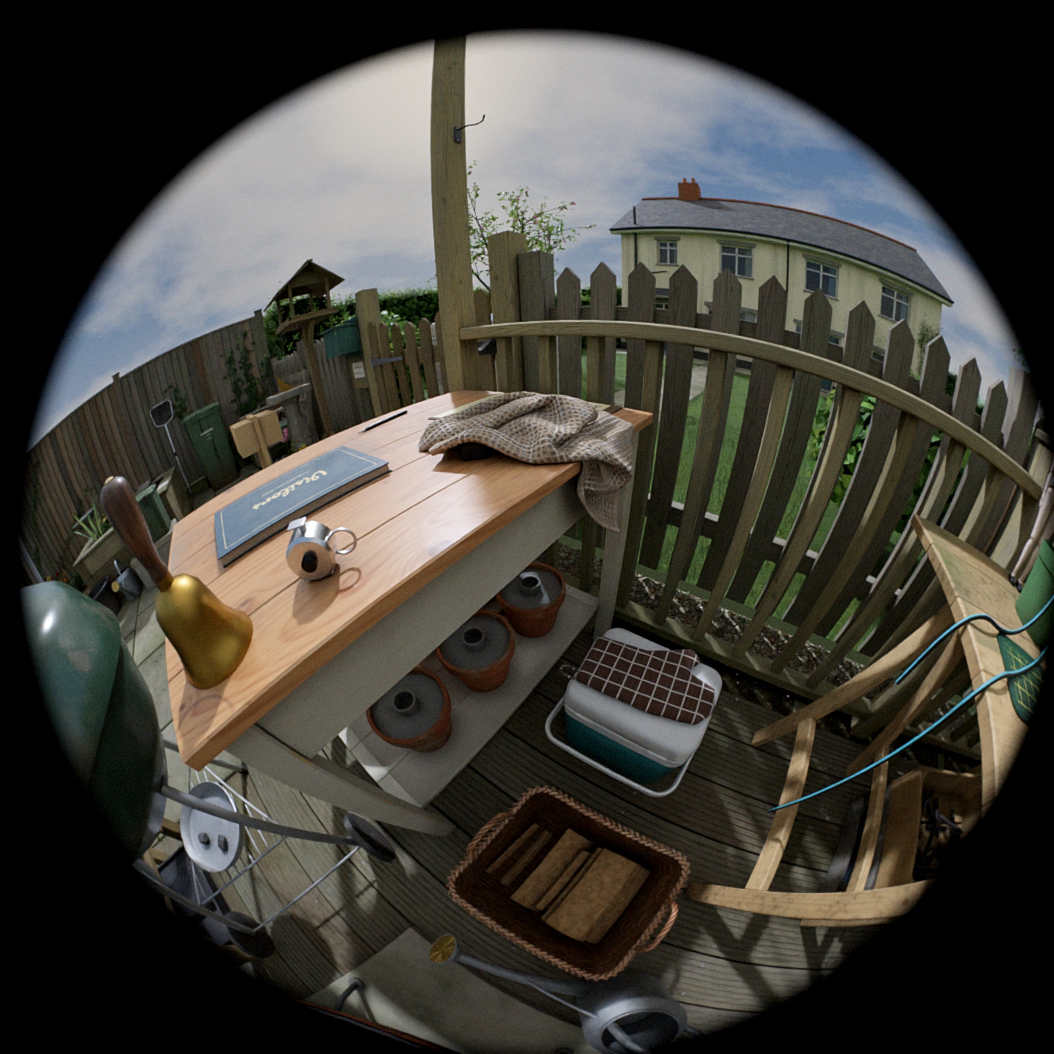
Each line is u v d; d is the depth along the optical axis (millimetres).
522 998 210
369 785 339
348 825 457
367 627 225
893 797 288
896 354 374
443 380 1267
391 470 415
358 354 1509
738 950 235
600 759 705
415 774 552
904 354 357
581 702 577
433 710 557
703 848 493
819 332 492
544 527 449
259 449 1504
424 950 292
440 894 437
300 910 304
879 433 506
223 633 166
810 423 632
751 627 727
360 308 1309
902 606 618
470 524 301
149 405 1615
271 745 182
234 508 348
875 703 556
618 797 651
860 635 523
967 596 159
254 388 2703
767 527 857
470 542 295
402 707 559
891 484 366
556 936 344
